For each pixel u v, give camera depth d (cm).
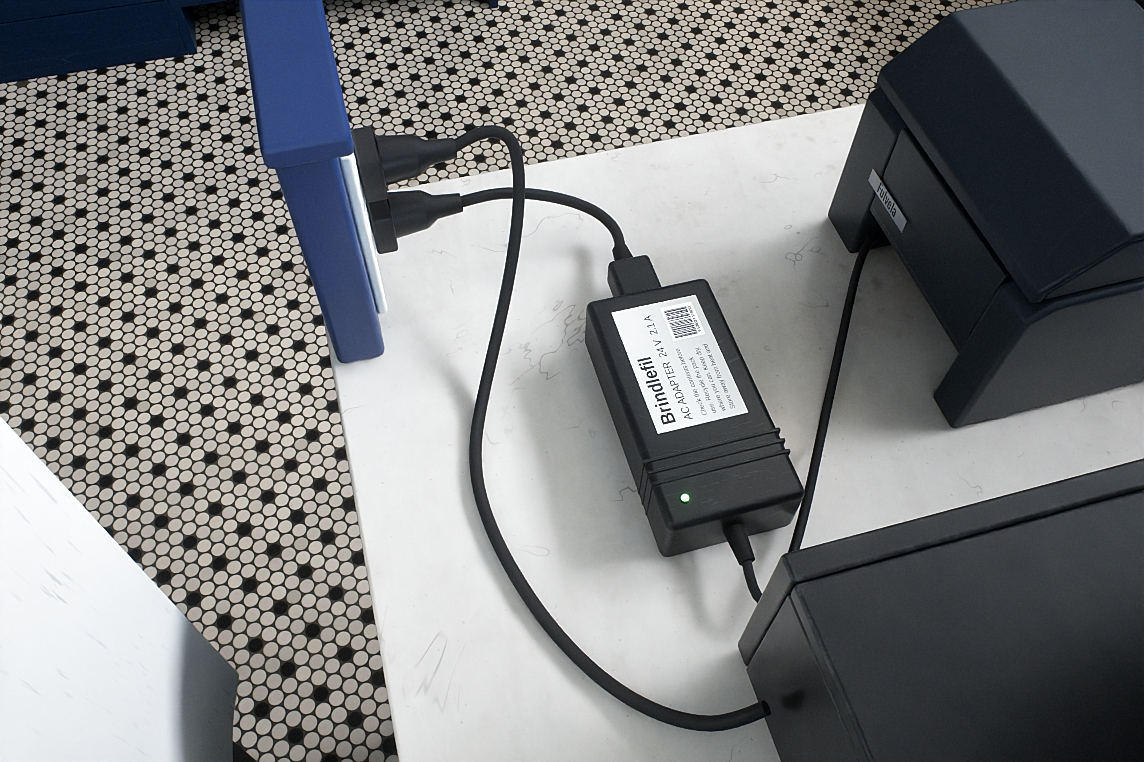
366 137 46.8
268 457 155.6
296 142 37.3
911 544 34.6
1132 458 48.9
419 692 41.7
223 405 161.1
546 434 49.1
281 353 167.3
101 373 164.2
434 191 58.6
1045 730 31.0
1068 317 42.2
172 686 48.9
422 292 54.1
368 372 51.0
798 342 52.7
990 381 45.6
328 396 162.4
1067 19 46.5
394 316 53.2
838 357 50.7
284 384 163.6
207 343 168.2
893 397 50.7
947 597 33.5
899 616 33.1
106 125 198.8
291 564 145.4
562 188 58.9
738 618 43.8
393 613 43.6
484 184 59.0
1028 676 32.0
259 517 149.6
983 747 30.7
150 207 186.1
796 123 62.6
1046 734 31.0
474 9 223.1
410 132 199.3
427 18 220.8
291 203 40.9
